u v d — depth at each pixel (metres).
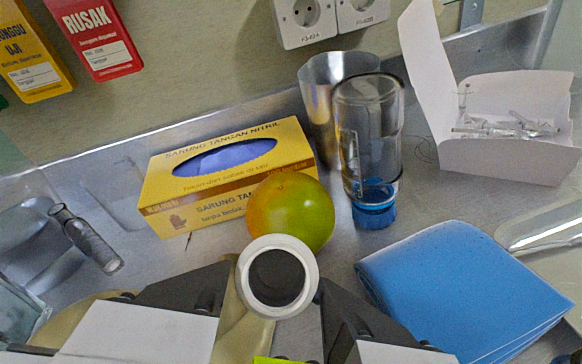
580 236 0.303
